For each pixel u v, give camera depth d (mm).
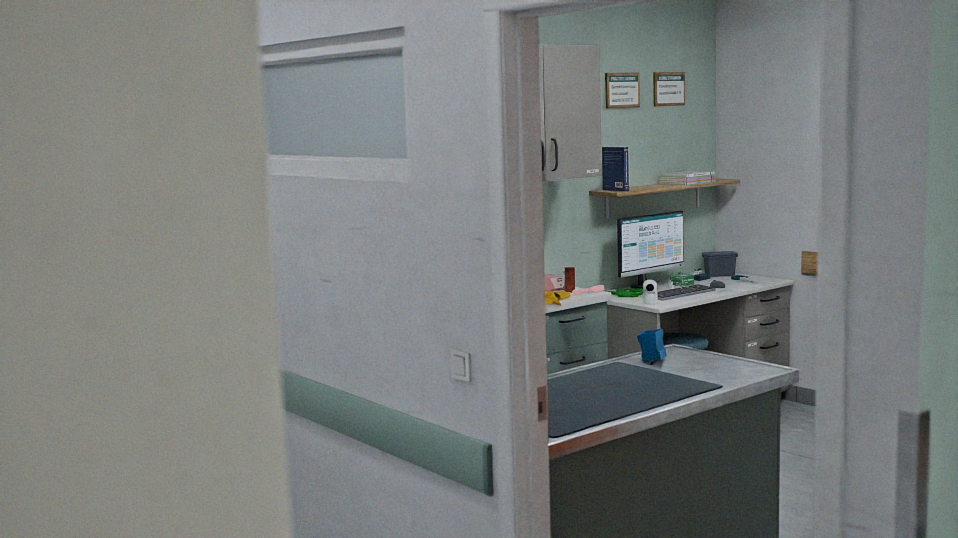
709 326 6300
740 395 3602
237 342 1081
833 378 2083
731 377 3748
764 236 6444
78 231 970
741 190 6537
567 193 5893
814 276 6201
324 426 3765
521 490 2953
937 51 1877
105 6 965
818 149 6077
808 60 6058
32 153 938
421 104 3071
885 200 1963
